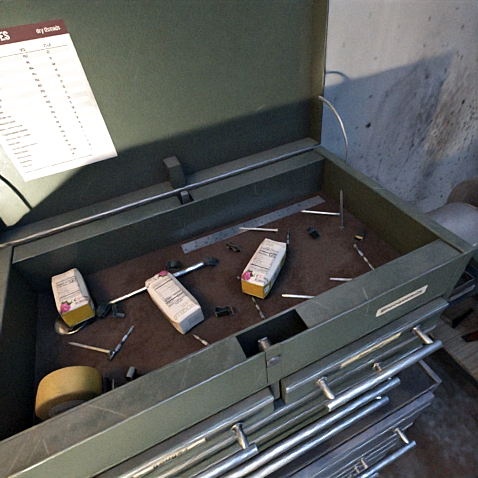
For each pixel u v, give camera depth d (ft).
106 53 1.518
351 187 1.956
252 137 2.105
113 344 1.518
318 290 1.636
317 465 1.739
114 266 1.904
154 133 1.826
